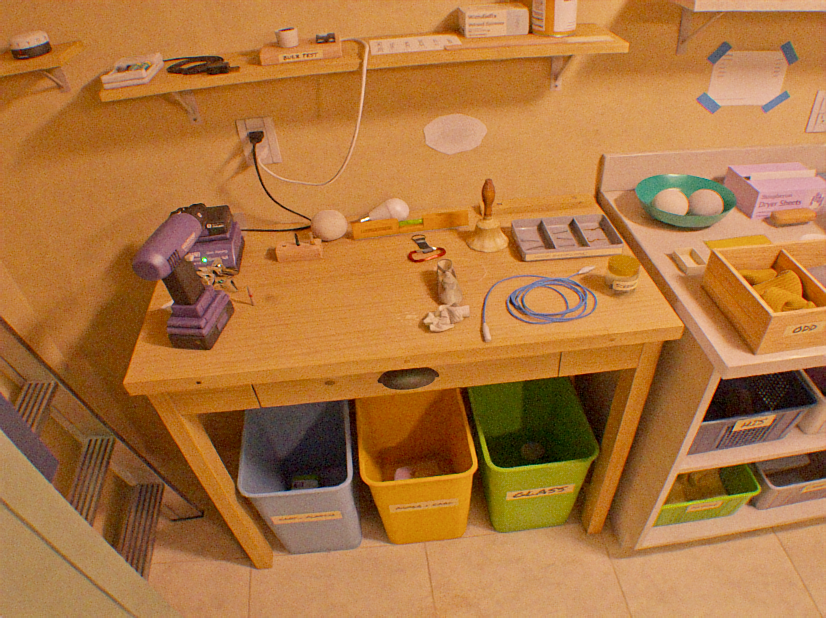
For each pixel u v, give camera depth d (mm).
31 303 1502
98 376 1709
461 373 1139
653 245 1227
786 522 1527
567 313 1093
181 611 1556
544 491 1523
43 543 699
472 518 1743
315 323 1115
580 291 1130
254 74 1002
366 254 1279
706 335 1014
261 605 1565
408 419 1791
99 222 1360
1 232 1347
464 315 1087
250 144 1263
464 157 1338
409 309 1129
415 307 1133
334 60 1014
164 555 1694
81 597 756
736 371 964
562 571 1592
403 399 1733
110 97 1000
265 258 1293
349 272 1233
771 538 1604
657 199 1254
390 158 1324
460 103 1247
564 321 1073
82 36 1067
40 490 704
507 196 1418
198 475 1299
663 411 1261
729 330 1016
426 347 1047
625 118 1299
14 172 1246
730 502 1476
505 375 1154
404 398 1731
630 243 1285
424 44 1057
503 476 1445
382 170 1343
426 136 1293
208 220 1213
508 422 1841
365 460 1490
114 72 1039
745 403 1336
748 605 1462
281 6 1075
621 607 1496
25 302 1488
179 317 1056
